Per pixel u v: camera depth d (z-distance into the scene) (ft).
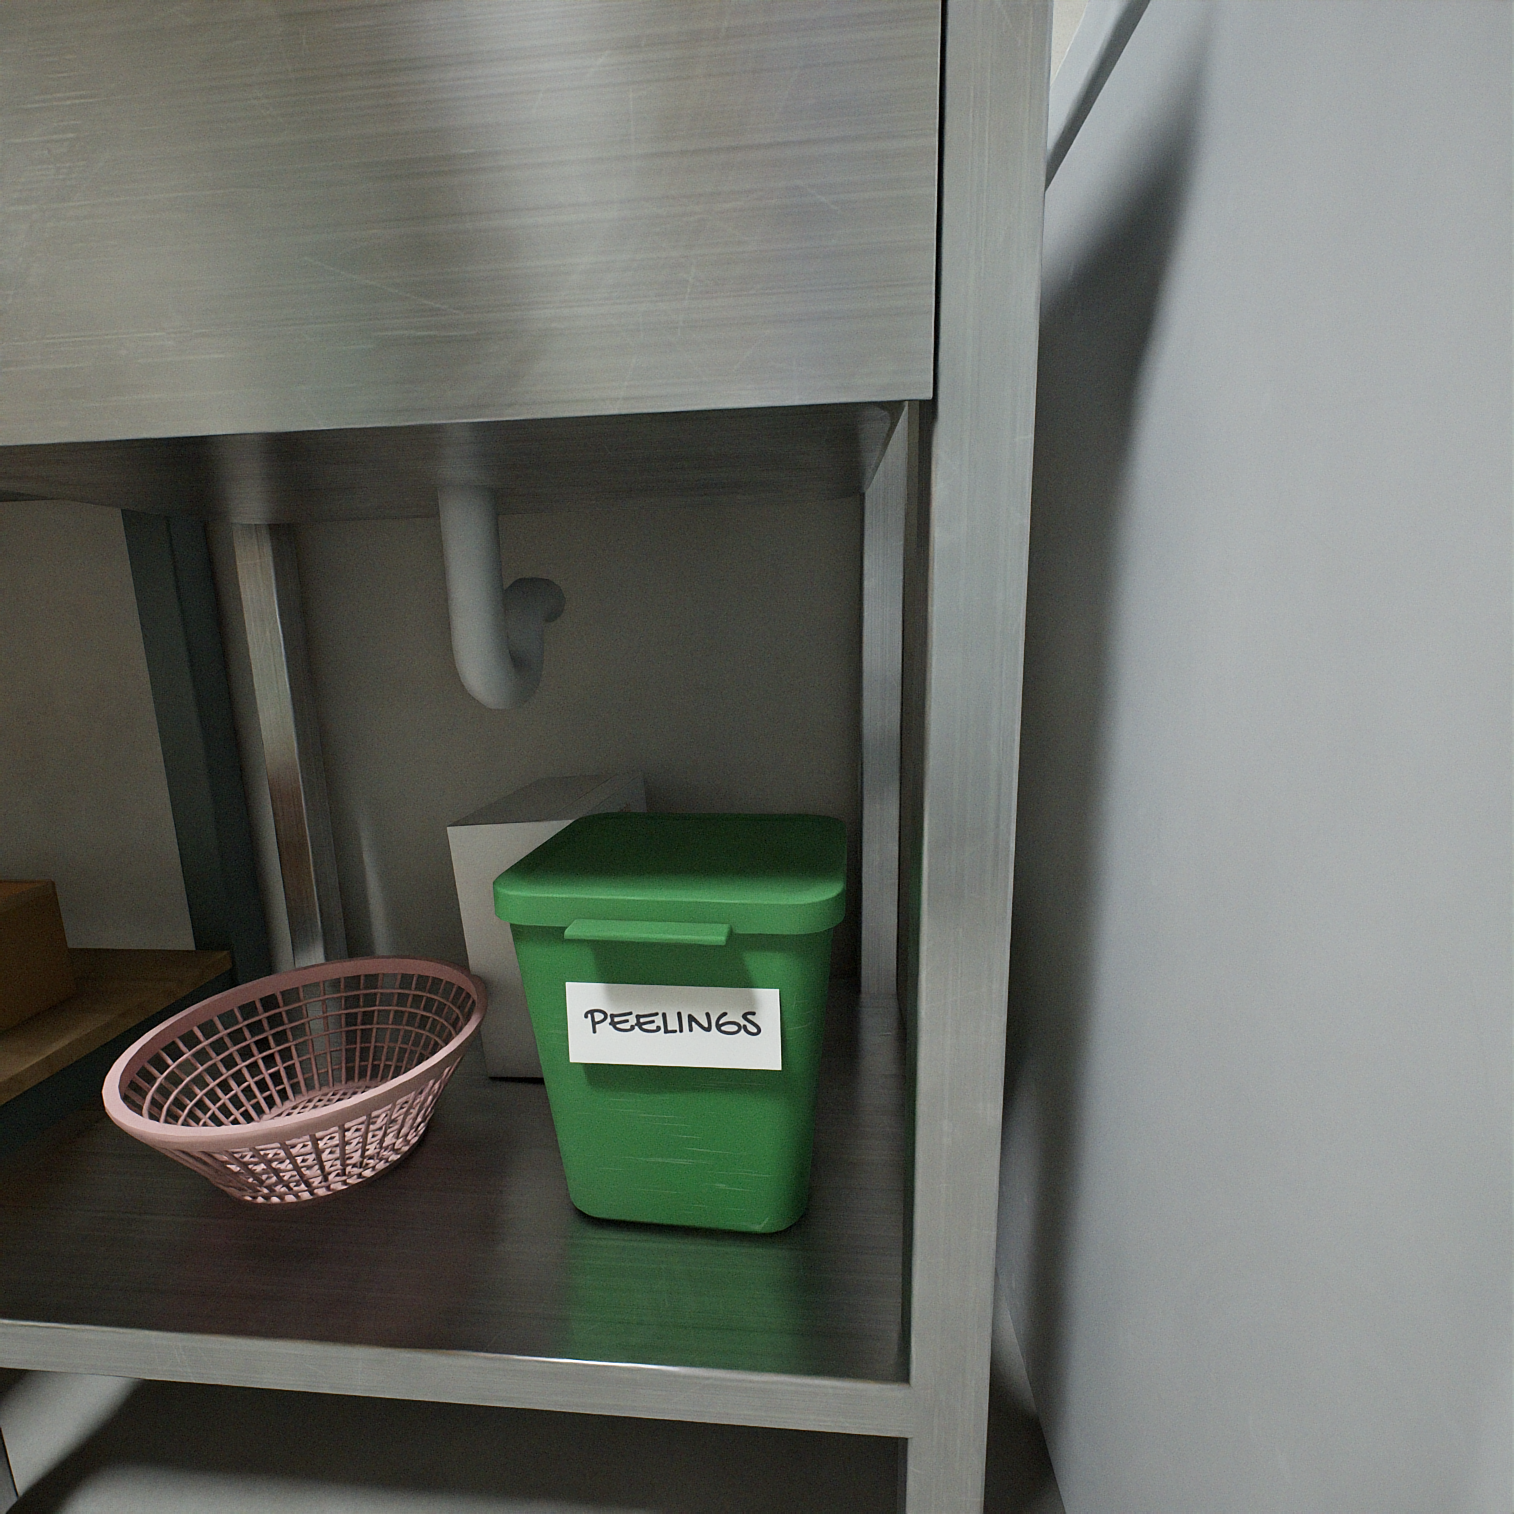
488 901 1.822
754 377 0.828
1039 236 0.824
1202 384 0.888
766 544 2.278
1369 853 0.625
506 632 1.661
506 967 1.849
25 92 0.842
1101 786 1.206
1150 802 1.031
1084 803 1.282
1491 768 0.512
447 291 0.841
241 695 2.528
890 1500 1.554
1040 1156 1.542
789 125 0.779
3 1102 1.789
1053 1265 1.461
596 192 0.808
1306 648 0.704
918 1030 1.017
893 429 1.182
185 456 1.228
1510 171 0.496
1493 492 0.510
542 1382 1.183
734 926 1.207
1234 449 0.821
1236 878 0.822
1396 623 0.595
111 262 0.868
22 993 2.052
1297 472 0.715
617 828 1.656
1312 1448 0.700
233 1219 1.475
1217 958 0.862
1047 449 1.471
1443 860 0.552
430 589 2.400
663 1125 1.356
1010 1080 1.774
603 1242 1.399
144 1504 1.579
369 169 0.824
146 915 2.723
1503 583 0.503
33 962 2.083
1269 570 0.760
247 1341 1.225
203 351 0.878
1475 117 0.521
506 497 1.691
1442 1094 0.554
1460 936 0.538
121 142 0.843
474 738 2.481
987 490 0.877
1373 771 0.620
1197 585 0.902
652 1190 1.400
